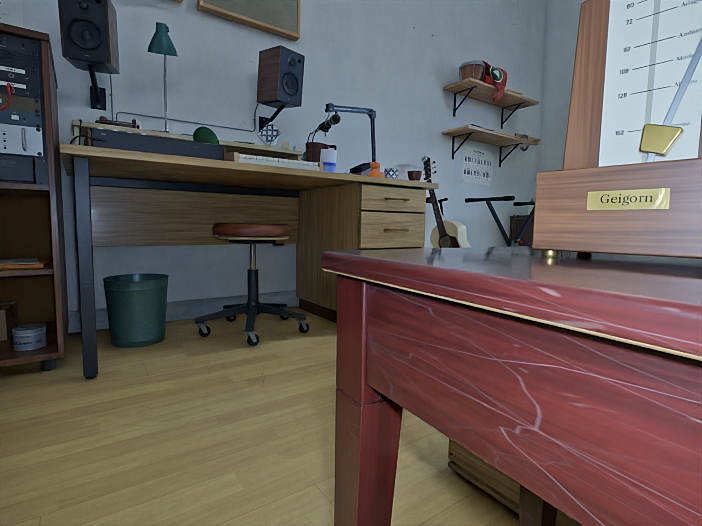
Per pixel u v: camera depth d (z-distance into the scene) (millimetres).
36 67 1221
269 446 897
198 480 775
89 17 1518
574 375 179
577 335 177
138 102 1866
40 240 1668
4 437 917
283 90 2001
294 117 2335
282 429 972
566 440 183
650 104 304
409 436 949
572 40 3573
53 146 1253
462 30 3102
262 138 1960
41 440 907
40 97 1235
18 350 1318
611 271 226
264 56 2029
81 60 1530
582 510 178
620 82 318
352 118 2573
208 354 1517
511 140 3244
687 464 144
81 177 1204
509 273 208
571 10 3570
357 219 1812
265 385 1235
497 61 3385
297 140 2359
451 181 3175
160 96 1917
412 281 251
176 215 1912
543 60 3785
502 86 3028
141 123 1880
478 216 3412
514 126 3604
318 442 917
